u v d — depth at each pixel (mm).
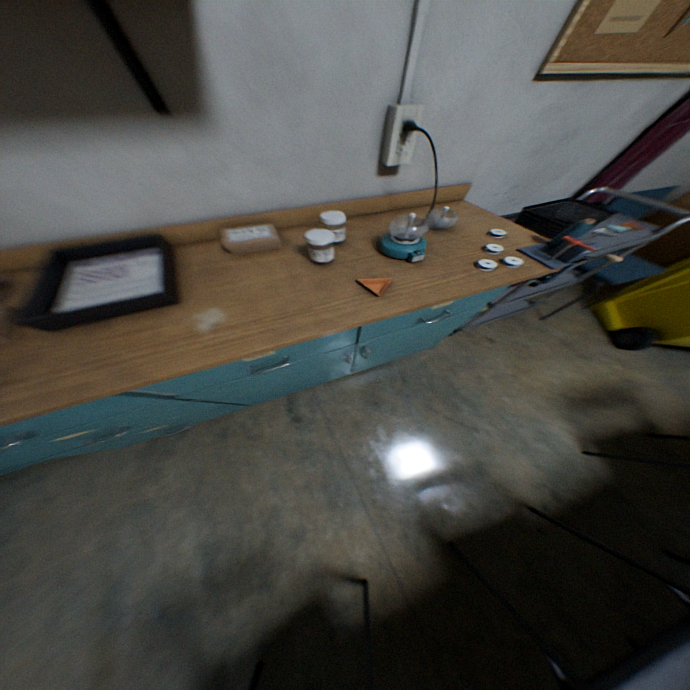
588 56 499
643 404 1119
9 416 301
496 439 1012
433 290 470
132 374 341
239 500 867
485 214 704
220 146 434
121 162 408
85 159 389
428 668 629
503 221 674
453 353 1308
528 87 525
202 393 575
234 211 560
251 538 798
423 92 464
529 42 447
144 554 771
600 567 757
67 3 265
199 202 514
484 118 557
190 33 311
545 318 1454
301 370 705
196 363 354
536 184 855
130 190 450
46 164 379
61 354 364
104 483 899
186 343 379
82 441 611
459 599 710
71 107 334
